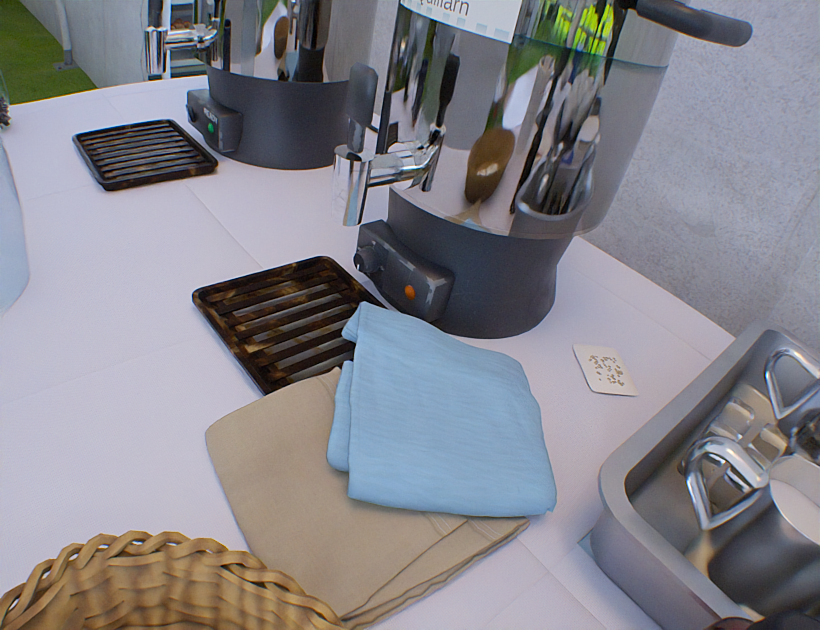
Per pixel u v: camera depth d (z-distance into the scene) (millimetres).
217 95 636
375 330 403
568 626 286
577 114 331
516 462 335
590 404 428
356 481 303
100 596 229
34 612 203
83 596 225
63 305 414
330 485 322
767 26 512
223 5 537
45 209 514
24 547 263
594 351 475
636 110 348
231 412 340
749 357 458
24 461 303
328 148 677
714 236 642
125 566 235
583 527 338
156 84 836
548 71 314
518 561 313
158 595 243
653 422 330
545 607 293
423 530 309
